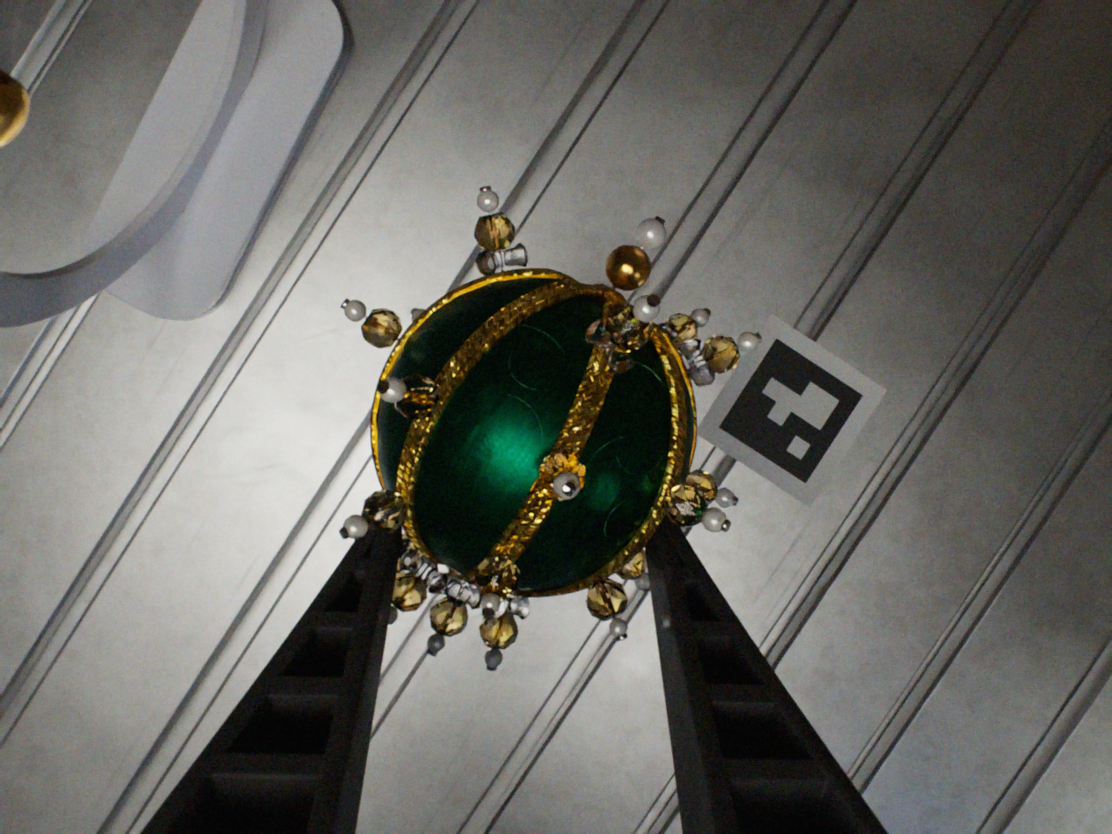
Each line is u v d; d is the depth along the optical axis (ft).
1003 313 1.199
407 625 1.177
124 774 1.173
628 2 1.141
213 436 1.152
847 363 1.180
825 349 1.177
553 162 1.188
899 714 1.241
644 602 1.188
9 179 1.123
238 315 1.144
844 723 1.209
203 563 1.161
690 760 0.437
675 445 0.537
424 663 1.181
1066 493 1.203
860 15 1.154
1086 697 1.232
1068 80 1.170
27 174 1.123
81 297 0.968
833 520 1.192
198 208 1.098
